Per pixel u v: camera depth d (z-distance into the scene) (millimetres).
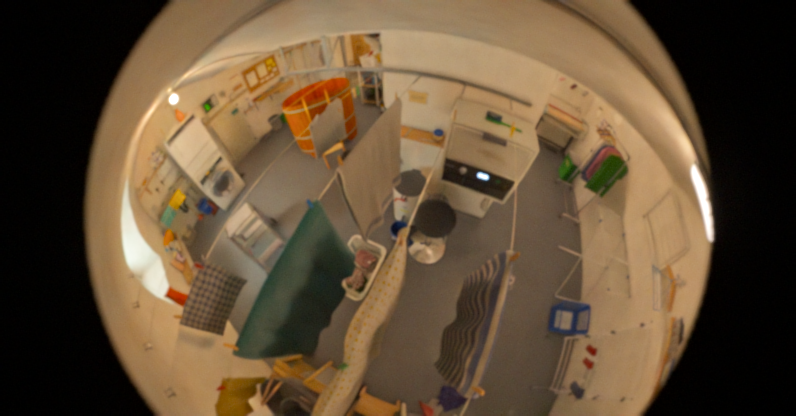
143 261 825
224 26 192
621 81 252
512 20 367
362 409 1150
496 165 1252
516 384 1331
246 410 333
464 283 917
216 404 206
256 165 3010
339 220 2398
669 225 463
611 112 1474
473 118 1118
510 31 494
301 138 2621
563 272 1953
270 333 520
